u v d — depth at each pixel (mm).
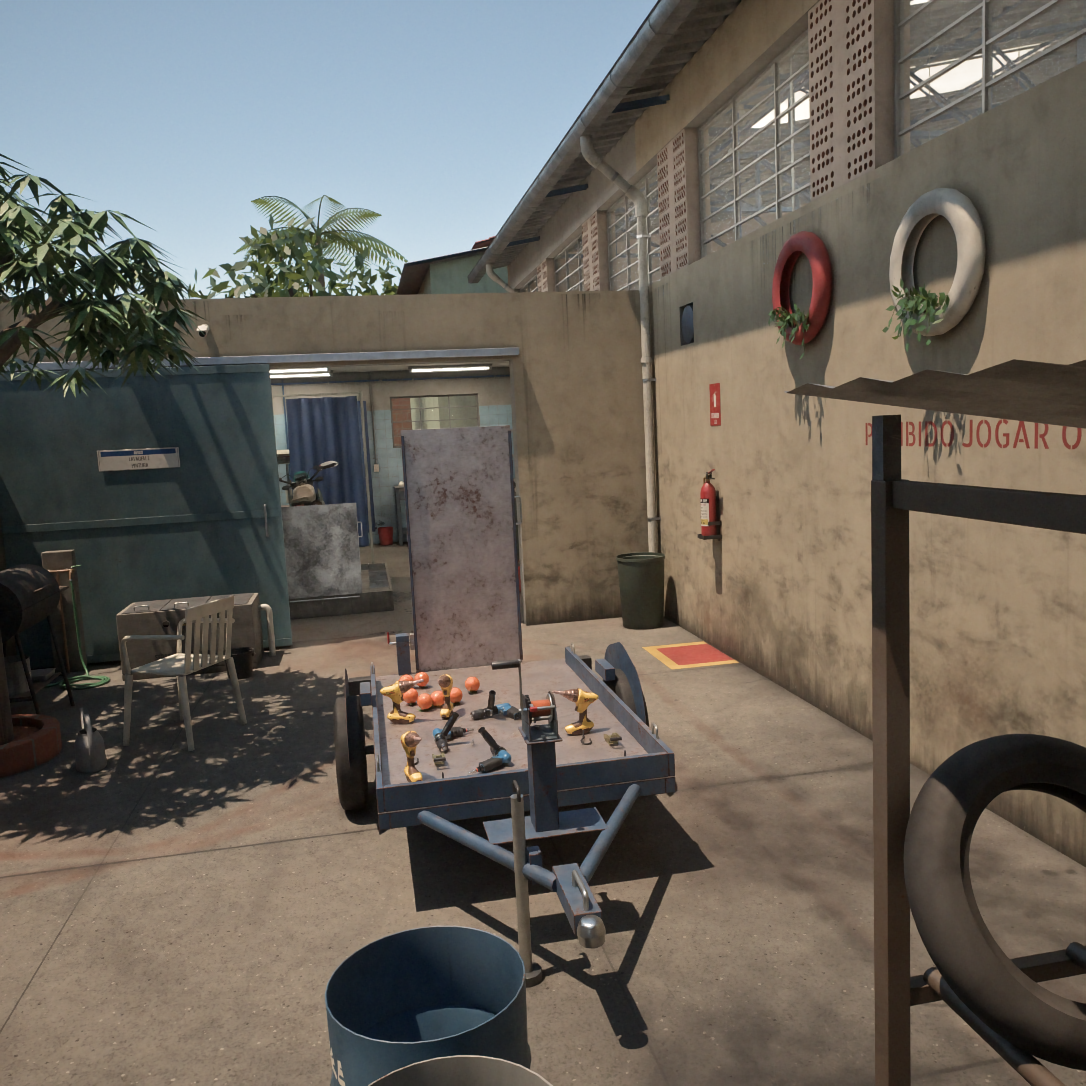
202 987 2980
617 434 8158
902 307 4104
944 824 1354
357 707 4244
